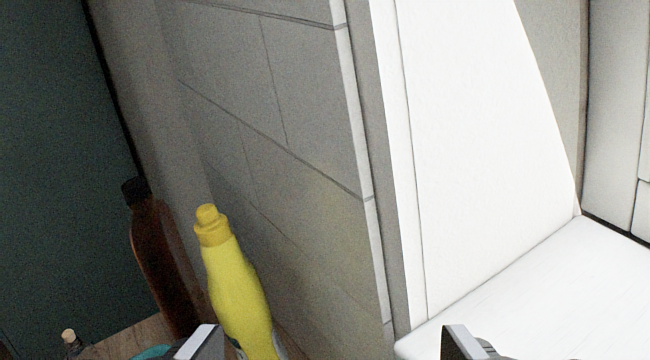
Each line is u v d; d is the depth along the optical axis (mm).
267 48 334
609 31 315
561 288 340
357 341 420
